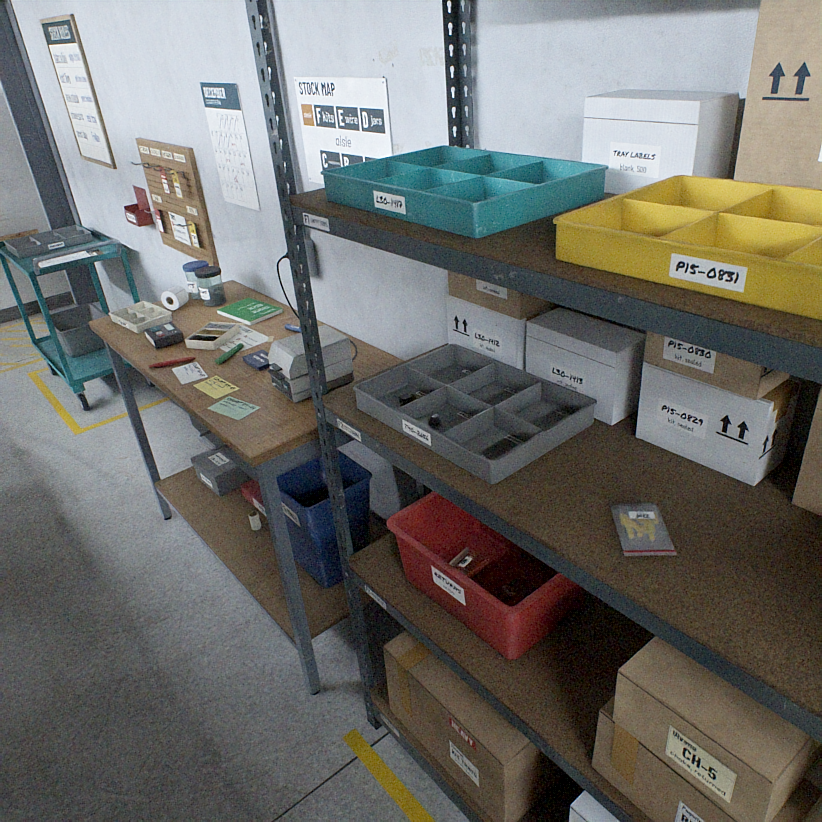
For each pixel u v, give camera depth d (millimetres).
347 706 2050
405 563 1576
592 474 1157
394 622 2320
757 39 853
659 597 910
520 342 1407
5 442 3583
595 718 1271
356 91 1708
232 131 2297
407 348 1971
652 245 727
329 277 2166
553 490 1127
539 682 1348
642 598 911
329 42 1727
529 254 862
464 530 1721
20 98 4639
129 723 2055
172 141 2732
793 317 642
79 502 3065
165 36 2432
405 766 1872
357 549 2205
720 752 925
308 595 2181
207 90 2327
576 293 796
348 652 2225
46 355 4035
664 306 711
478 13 1336
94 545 2795
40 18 3448
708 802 980
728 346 671
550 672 1366
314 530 2039
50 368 4224
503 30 1305
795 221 867
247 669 2196
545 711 1291
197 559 2673
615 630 1444
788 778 915
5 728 2072
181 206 2856
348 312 2156
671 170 1005
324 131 1880
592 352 1253
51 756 1979
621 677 1029
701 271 696
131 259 3782
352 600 1737
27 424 3737
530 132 1345
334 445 1551
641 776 1086
